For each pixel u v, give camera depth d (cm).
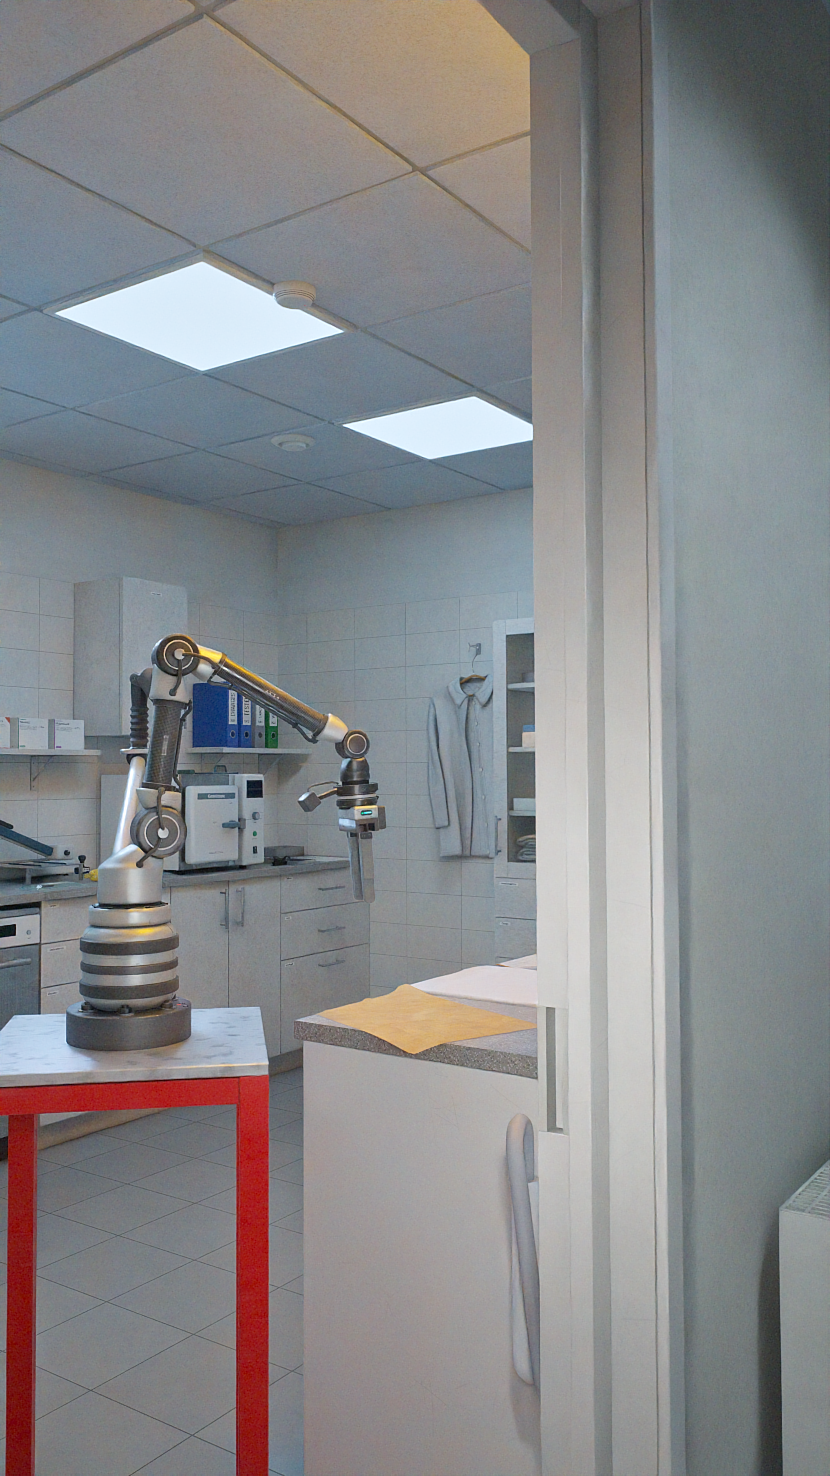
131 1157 399.3
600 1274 124.5
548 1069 128.5
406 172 244.7
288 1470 219.5
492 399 393.3
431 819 538.9
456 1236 172.3
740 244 154.7
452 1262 172.6
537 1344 135.5
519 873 468.3
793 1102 163.9
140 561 522.0
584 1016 124.3
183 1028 167.0
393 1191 178.9
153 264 290.5
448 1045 174.1
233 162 240.4
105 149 235.1
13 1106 148.9
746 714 152.0
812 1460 144.9
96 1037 161.3
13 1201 180.6
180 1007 168.1
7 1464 179.0
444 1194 173.7
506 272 293.9
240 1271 152.5
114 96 216.8
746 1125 148.0
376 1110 181.2
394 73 210.1
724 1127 141.7
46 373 366.1
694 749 136.8
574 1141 124.6
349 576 571.2
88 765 494.3
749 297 157.2
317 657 580.1
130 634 475.7
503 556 522.1
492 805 513.8
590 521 127.1
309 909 521.5
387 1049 180.4
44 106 219.9
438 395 389.2
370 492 523.2
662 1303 123.4
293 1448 226.7
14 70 208.6
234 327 326.9
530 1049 170.2
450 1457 171.8
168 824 168.9
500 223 267.5
